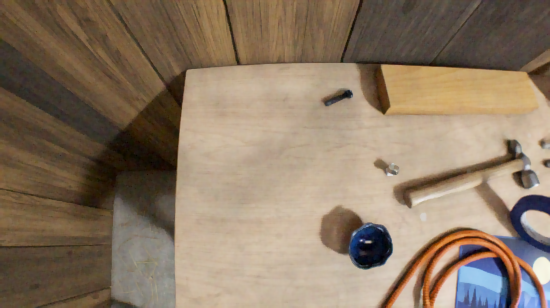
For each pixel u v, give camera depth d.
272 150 0.460
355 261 0.371
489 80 0.445
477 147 0.445
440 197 0.404
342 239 0.413
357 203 0.429
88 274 1.038
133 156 1.109
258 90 0.494
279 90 0.492
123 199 1.335
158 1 0.343
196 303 0.392
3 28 0.331
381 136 0.460
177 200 0.442
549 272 0.365
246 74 0.505
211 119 0.481
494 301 0.361
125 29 0.388
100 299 1.096
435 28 0.393
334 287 0.392
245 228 0.425
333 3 0.362
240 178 0.449
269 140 0.465
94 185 1.169
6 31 0.338
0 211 0.639
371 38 0.434
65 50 0.412
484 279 0.374
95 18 0.352
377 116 0.471
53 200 0.881
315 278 0.398
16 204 0.703
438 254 0.387
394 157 0.448
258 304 0.389
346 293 0.388
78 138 0.864
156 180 1.359
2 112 0.616
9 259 0.648
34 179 0.794
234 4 0.364
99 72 0.494
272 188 0.442
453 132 0.456
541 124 0.453
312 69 0.503
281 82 0.497
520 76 0.446
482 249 0.389
